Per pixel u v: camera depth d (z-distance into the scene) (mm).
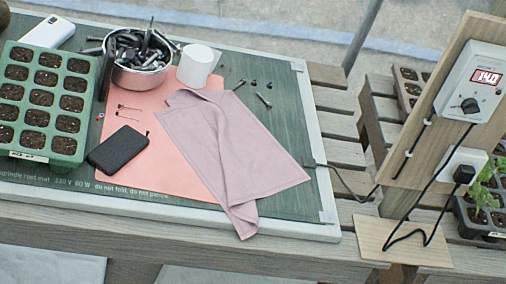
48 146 1632
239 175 1796
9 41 1820
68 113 1714
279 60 2164
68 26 1969
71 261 2182
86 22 2055
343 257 1777
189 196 1730
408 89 2187
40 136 1650
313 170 1901
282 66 2149
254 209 1748
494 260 1904
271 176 1844
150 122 1855
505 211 1942
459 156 1714
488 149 1746
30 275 2111
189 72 1951
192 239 1693
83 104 1752
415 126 1681
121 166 1721
